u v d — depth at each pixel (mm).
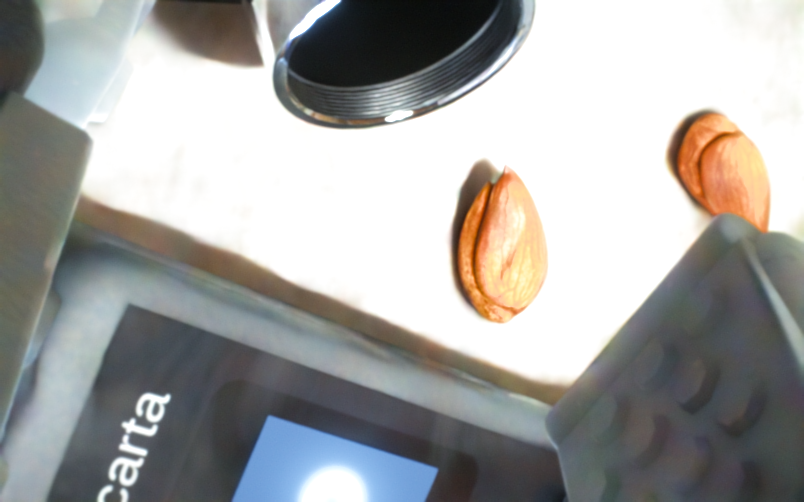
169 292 178
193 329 179
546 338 258
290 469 193
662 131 262
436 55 197
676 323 87
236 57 218
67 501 174
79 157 52
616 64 253
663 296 88
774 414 75
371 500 202
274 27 176
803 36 274
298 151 226
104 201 212
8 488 171
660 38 257
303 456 193
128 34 61
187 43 213
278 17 175
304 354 192
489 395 217
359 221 234
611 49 252
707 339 84
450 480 211
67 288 171
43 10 58
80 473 175
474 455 213
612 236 261
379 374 201
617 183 259
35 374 170
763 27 269
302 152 226
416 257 241
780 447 74
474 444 212
